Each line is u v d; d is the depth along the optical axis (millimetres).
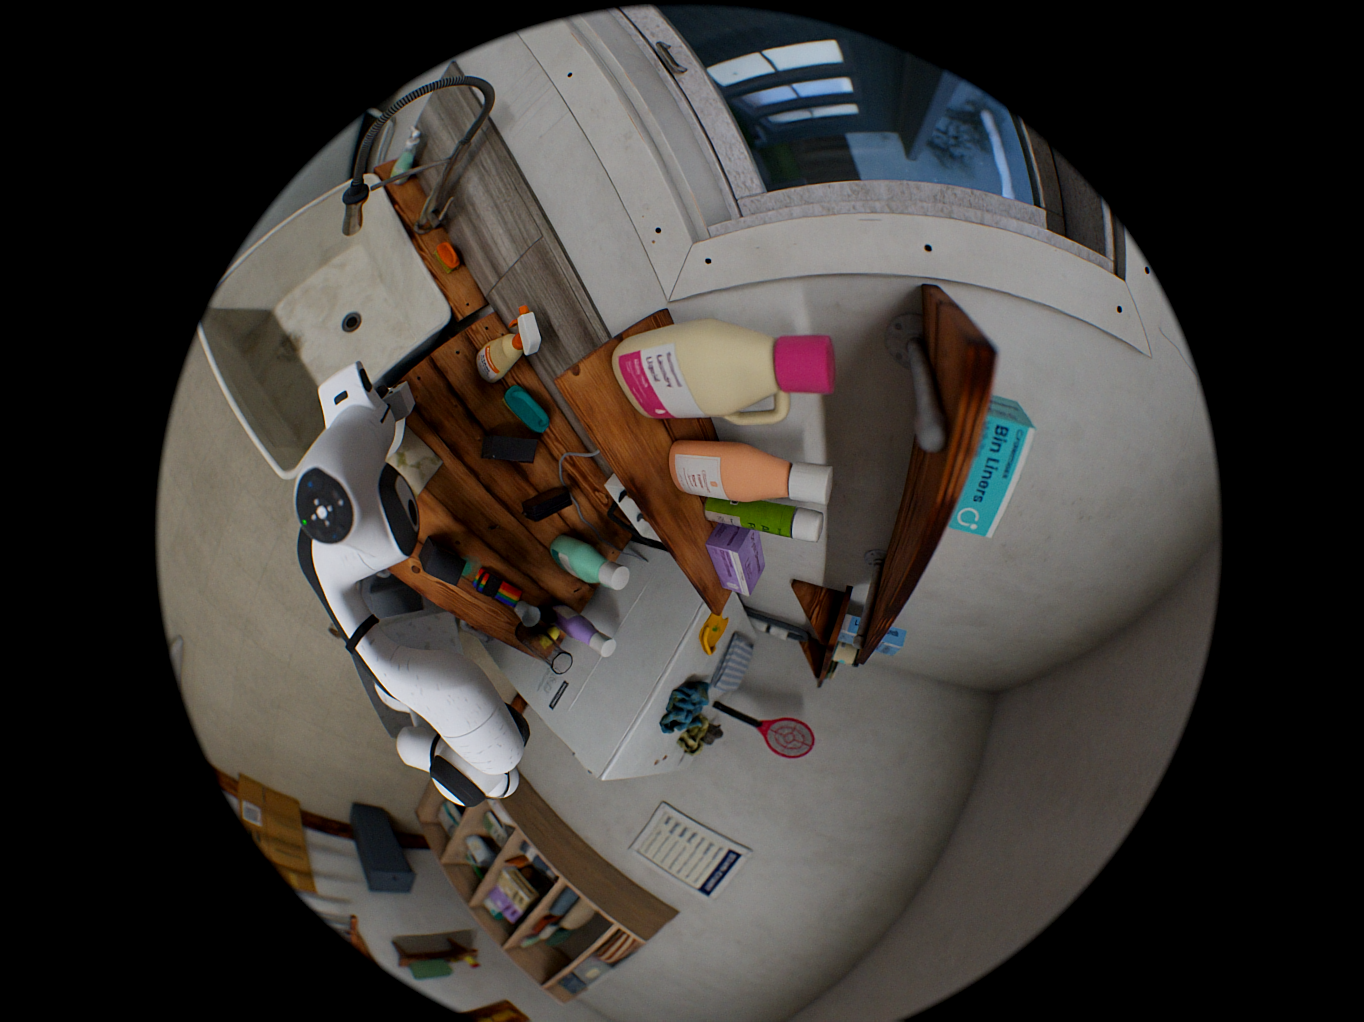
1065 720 278
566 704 800
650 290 371
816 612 813
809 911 496
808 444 489
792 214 199
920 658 898
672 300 357
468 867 736
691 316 387
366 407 180
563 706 799
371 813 549
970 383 108
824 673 907
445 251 318
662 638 848
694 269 301
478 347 506
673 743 916
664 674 774
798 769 1000
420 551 510
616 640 893
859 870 571
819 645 1227
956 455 148
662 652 820
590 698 793
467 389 522
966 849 336
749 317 350
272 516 397
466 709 250
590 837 990
